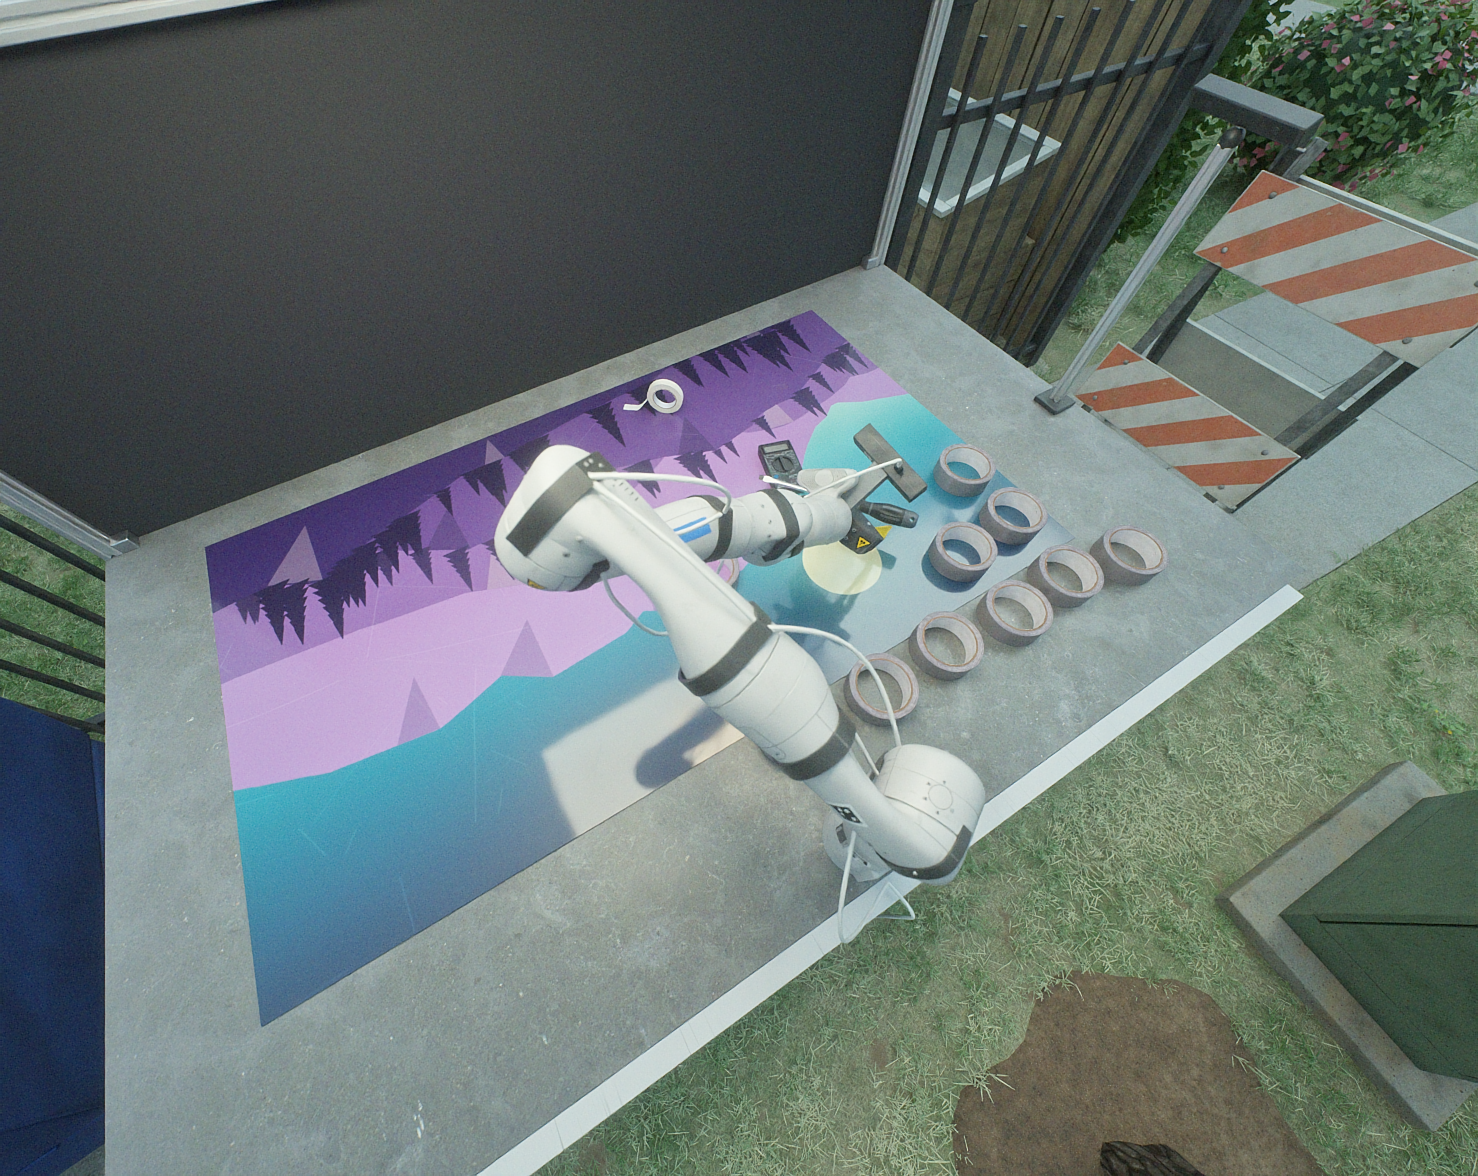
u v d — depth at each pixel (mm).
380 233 890
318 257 873
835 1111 1252
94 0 587
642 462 1122
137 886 745
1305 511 2076
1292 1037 1301
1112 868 1491
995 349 1287
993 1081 1267
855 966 1389
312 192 812
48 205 694
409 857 753
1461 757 1610
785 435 1153
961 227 2012
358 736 842
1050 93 1466
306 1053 650
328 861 753
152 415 918
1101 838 1530
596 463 423
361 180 829
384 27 726
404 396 1113
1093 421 1159
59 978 928
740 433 1159
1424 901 1136
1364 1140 1209
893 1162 1208
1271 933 1367
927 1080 1276
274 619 951
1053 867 1496
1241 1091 1248
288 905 726
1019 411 1179
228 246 809
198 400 936
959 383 1229
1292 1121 1227
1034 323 2284
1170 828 1539
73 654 1401
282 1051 651
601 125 934
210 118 708
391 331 1009
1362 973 1256
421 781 805
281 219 816
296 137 761
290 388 994
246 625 946
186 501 1050
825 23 992
